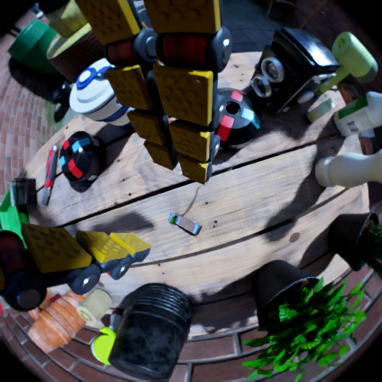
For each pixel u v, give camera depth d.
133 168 0.254
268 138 0.230
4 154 0.519
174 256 0.254
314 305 0.103
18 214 0.255
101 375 0.105
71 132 0.268
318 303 0.101
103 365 0.145
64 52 0.190
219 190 0.242
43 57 0.536
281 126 0.226
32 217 0.299
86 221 0.270
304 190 0.226
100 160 0.243
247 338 0.209
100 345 0.149
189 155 0.074
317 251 0.224
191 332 0.258
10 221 0.327
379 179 0.076
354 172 0.123
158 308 0.188
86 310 0.190
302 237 0.228
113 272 0.056
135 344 0.116
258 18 0.899
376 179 0.083
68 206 0.275
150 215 0.255
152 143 0.088
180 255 0.253
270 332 0.115
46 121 1.047
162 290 0.236
